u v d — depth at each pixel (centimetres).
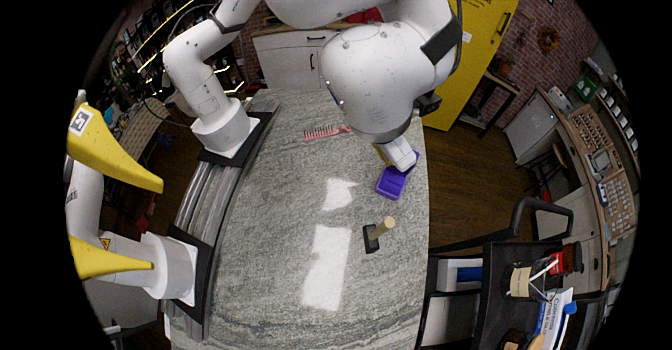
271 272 26.8
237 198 32.8
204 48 15.2
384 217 32.9
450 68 10.5
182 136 142.6
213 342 17.0
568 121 67.8
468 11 49.4
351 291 26.3
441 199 120.9
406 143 20.3
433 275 52.5
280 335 21.2
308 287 26.2
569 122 66.5
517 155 142.8
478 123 144.2
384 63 8.6
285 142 40.2
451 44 8.4
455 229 110.3
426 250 30.0
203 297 18.9
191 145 135.8
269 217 31.6
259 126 36.5
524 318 16.4
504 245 25.1
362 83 9.5
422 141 42.5
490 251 22.8
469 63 82.3
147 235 15.2
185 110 132.6
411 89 11.0
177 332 14.7
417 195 35.3
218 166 36.1
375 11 74.7
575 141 53.5
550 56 53.5
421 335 38.6
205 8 67.0
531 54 69.1
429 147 143.6
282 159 37.8
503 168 140.7
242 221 30.7
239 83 173.1
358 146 40.4
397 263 28.9
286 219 31.7
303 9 6.2
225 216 29.3
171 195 107.7
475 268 48.6
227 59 139.2
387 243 30.6
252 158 36.9
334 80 10.2
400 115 13.6
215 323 19.6
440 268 51.9
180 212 25.9
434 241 106.2
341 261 28.7
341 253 29.4
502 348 13.2
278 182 35.1
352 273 27.8
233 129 29.7
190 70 15.2
